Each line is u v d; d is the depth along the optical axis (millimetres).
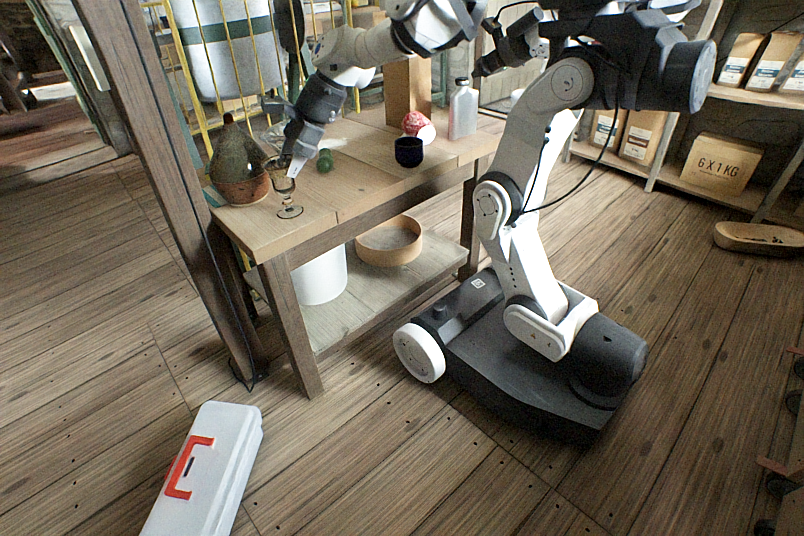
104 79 1419
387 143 1237
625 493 942
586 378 979
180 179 855
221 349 1421
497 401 1083
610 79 630
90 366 1362
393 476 1034
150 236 2074
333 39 658
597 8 599
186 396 1255
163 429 1158
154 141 777
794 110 1808
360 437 1130
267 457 1085
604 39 600
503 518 927
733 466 967
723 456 990
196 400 1243
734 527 858
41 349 1437
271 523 940
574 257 1736
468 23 530
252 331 1217
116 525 931
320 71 741
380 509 964
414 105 1257
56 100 5699
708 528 860
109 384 1297
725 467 967
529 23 830
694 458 994
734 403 1111
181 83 3231
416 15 511
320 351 1162
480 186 951
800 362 1139
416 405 1206
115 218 2279
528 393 1023
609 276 1621
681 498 917
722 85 1805
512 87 3735
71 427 1161
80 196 2592
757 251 1651
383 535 913
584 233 1879
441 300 1260
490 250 1061
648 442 1044
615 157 2344
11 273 1877
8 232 2244
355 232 1052
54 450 1098
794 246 1571
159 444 1116
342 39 647
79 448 1103
